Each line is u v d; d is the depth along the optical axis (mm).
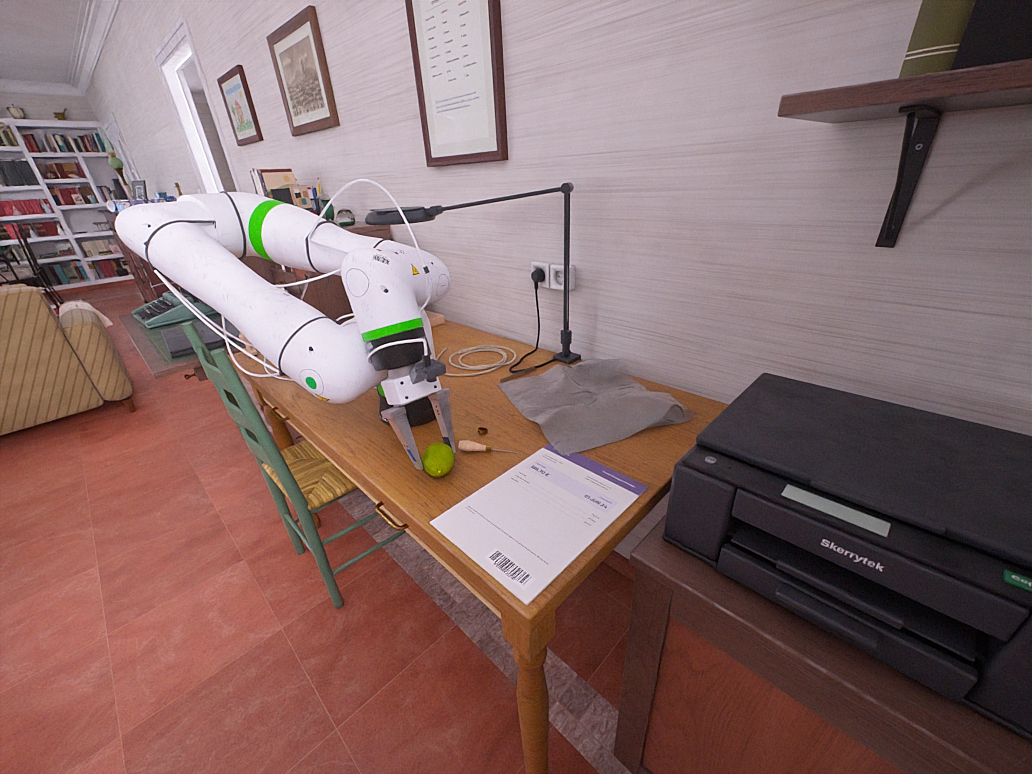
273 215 830
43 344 2320
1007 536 421
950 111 580
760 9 688
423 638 1286
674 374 1041
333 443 877
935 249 648
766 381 740
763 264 818
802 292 790
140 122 4164
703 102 790
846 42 634
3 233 5776
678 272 941
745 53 721
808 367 829
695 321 954
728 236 843
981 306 636
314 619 1361
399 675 1193
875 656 473
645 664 728
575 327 1209
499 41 1032
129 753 1061
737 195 806
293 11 1620
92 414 2727
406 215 1098
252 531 1724
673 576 599
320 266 844
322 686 1178
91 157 6195
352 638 1297
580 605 1357
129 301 5582
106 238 6594
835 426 606
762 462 551
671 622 651
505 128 1120
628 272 1027
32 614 1432
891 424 604
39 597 1492
